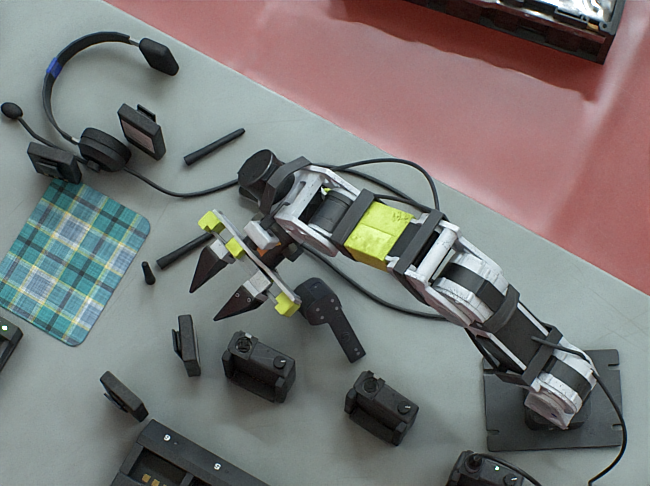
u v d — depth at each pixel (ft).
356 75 10.692
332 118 10.624
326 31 10.762
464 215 7.971
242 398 7.761
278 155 8.037
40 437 7.713
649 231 10.458
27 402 7.751
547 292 7.884
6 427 7.723
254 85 8.120
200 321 7.846
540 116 10.633
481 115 10.632
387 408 7.373
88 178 8.007
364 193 7.170
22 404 7.749
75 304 7.855
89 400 7.755
